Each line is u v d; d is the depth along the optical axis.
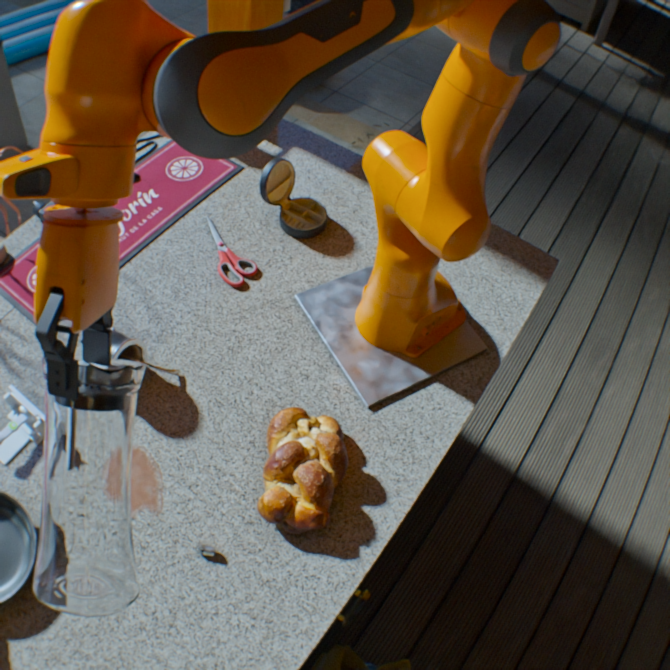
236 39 0.436
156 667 0.823
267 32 0.449
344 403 1.126
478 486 2.050
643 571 1.897
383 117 3.206
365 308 1.176
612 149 3.305
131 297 1.217
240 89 0.437
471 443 2.142
